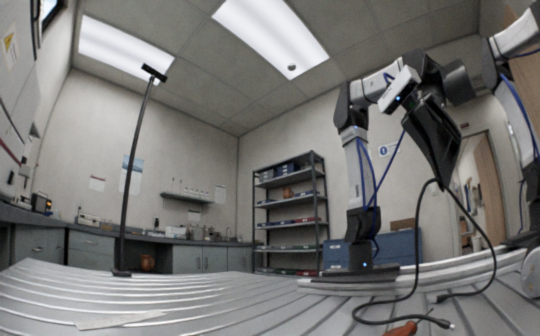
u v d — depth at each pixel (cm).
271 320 28.4
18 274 15.0
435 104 23.2
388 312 24.2
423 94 29.3
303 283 45.5
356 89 48.1
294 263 234.5
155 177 238.1
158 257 209.1
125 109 217.7
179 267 181.3
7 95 14.1
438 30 131.5
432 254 132.7
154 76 68.4
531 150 16.0
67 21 93.2
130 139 219.1
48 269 26.8
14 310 6.9
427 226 142.2
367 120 52.1
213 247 217.2
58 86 136.9
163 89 235.0
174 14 142.1
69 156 155.0
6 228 21.2
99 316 18.4
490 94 179.7
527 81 46.9
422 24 132.9
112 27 133.6
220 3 138.9
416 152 161.9
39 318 9.6
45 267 26.8
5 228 20.9
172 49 179.5
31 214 34.9
